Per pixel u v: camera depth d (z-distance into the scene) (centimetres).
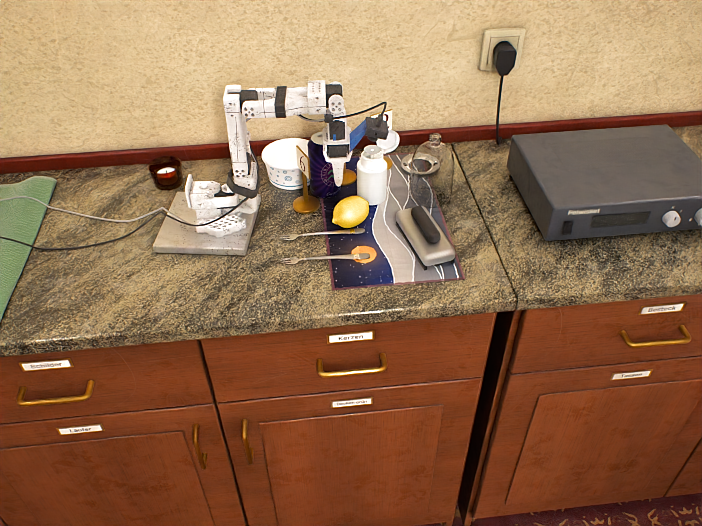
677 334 115.2
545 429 131.4
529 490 148.8
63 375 104.3
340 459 130.4
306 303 101.8
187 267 108.5
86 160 130.4
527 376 118.8
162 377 107.4
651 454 143.6
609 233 111.3
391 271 107.0
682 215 110.4
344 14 117.7
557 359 116.3
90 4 111.6
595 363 118.5
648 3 122.8
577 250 110.6
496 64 123.4
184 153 131.8
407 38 122.1
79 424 113.6
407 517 152.0
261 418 118.5
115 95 123.4
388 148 116.5
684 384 125.8
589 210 107.2
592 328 111.4
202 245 110.1
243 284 105.2
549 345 113.3
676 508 166.9
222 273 107.3
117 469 123.9
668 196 108.1
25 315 100.6
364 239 113.3
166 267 108.5
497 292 103.2
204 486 132.4
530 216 117.8
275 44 120.1
